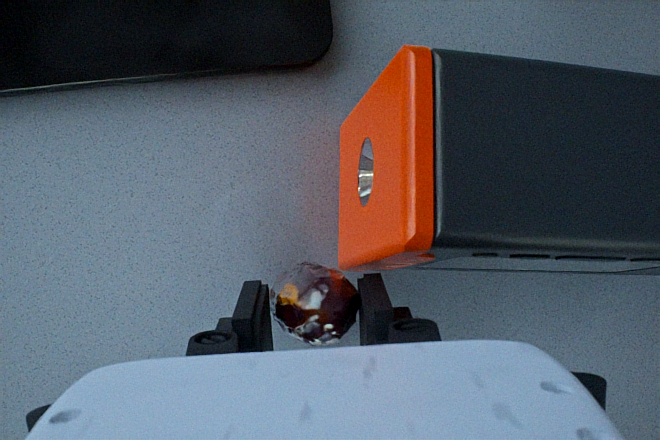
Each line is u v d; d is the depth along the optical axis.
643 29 0.277
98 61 0.229
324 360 0.135
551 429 0.101
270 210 0.245
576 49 0.270
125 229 0.235
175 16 0.234
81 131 0.234
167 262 0.237
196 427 0.105
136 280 0.235
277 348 0.242
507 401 0.111
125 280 0.234
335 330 0.192
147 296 0.235
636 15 0.277
